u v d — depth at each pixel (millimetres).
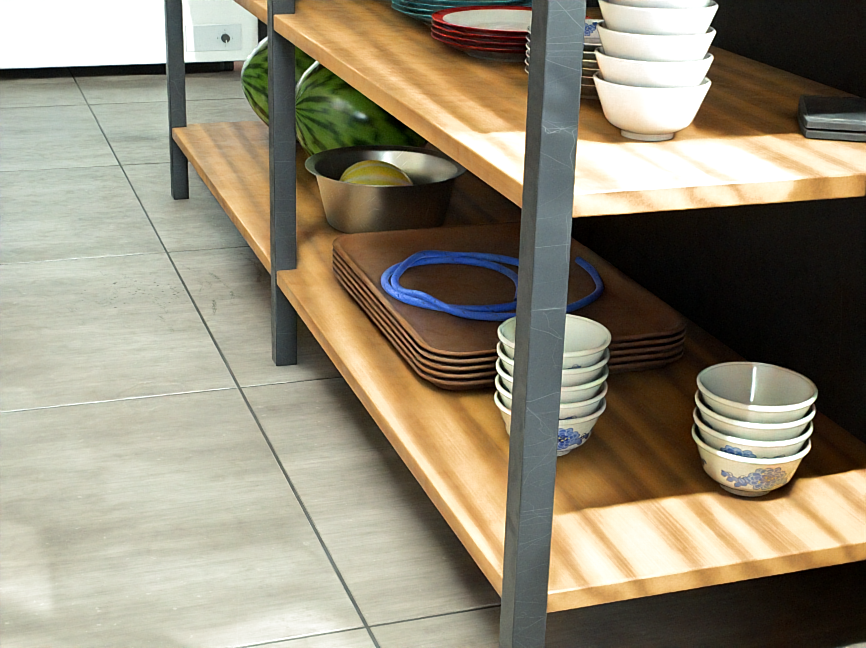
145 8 3730
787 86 1457
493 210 2223
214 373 1946
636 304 1712
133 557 1484
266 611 1395
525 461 1121
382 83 1414
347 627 1373
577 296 1744
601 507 1318
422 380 1585
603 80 1201
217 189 2293
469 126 1248
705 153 1179
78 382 1905
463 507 1311
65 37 3690
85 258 2393
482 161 1150
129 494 1613
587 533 1271
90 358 1984
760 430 1292
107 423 1787
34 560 1473
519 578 1159
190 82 3775
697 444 1344
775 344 1609
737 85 1454
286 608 1401
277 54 1821
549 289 1075
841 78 1446
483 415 1502
